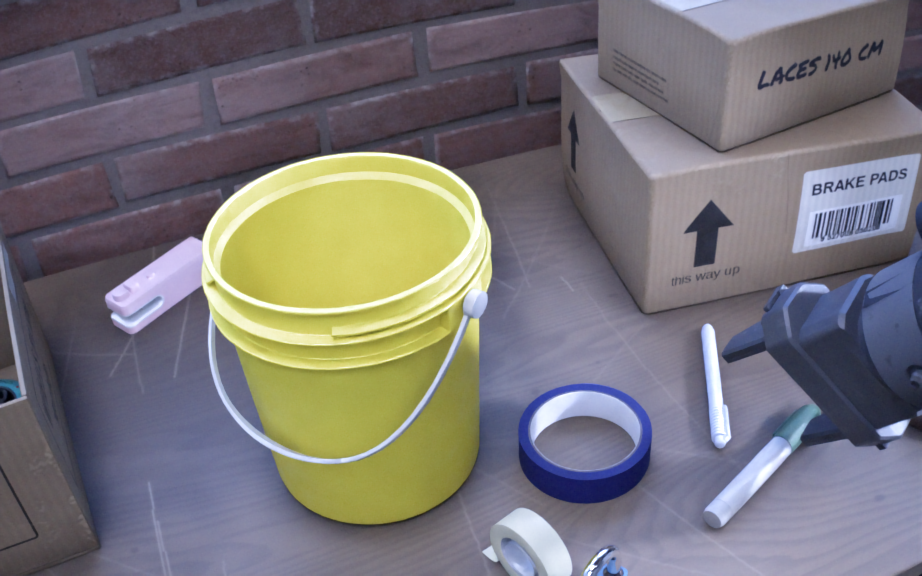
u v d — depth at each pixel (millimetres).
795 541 636
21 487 594
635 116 809
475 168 1023
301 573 637
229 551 653
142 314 844
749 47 710
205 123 960
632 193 785
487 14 1006
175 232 1014
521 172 1013
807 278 849
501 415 745
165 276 851
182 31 893
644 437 685
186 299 874
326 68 972
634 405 710
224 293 569
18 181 914
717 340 798
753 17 725
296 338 545
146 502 688
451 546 651
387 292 725
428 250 686
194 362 807
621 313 831
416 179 660
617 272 867
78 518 630
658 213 763
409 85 1022
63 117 894
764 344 618
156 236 1008
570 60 900
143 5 863
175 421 753
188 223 1014
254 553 651
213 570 640
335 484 637
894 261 870
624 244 829
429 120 1052
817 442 655
